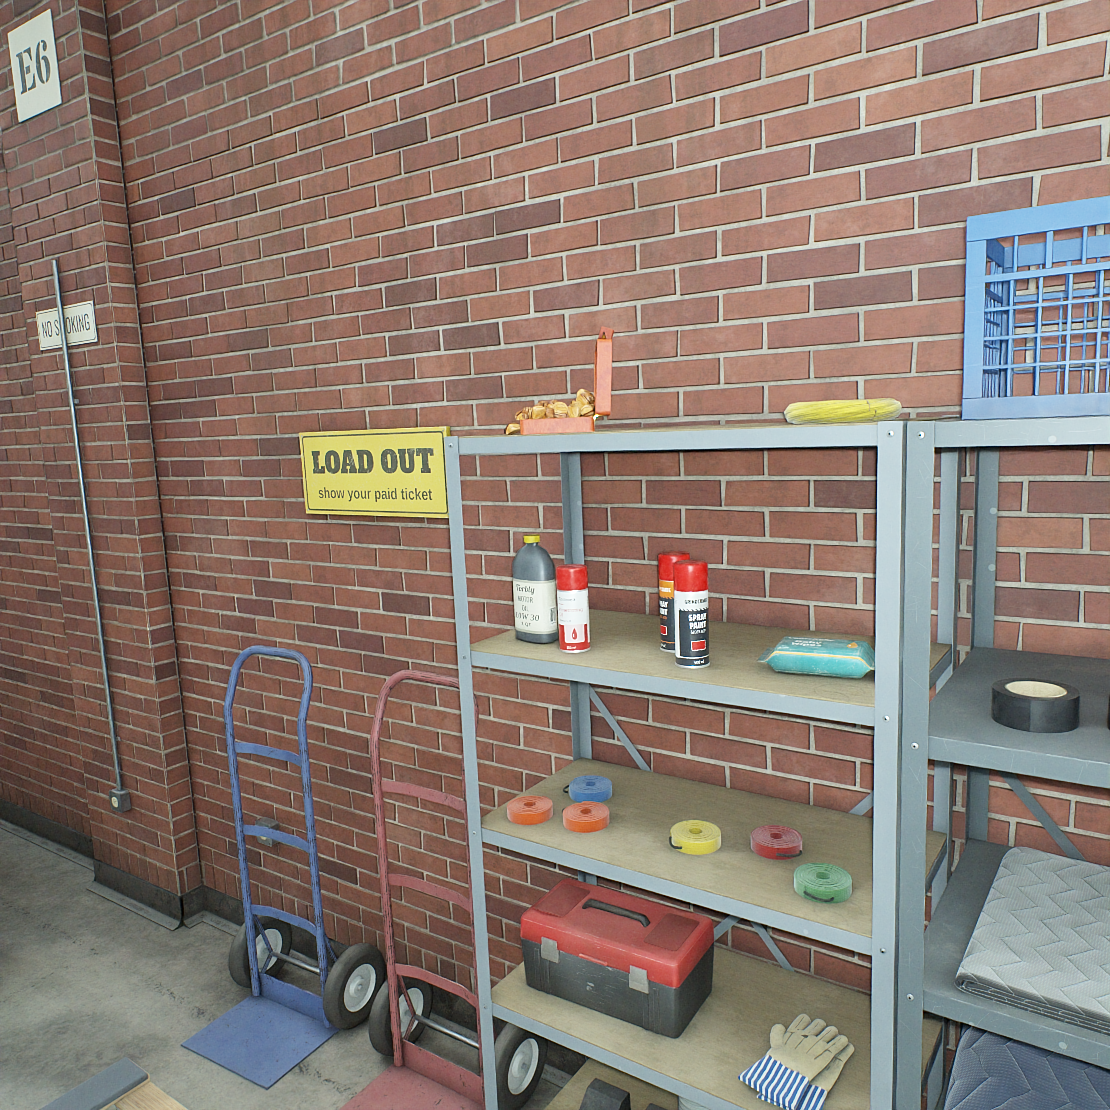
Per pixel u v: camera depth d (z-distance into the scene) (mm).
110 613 3396
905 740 1307
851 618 1896
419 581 2593
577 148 2094
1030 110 1580
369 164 2462
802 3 1766
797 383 1891
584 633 1839
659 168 1988
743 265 1914
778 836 1818
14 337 3687
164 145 2953
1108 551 1618
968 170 1648
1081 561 1639
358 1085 2558
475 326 2342
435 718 2642
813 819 1928
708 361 1990
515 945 2602
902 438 1343
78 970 3174
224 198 2830
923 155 1691
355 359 2607
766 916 1597
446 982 2473
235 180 2782
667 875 1720
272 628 3013
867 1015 1925
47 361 3378
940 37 1645
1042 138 1576
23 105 3200
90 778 3680
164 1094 2357
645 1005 1891
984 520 1714
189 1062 2682
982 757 1253
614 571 2212
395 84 2370
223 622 3164
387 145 2416
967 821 1799
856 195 1765
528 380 2272
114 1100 2330
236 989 3025
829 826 1892
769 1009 1958
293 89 2589
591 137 2069
